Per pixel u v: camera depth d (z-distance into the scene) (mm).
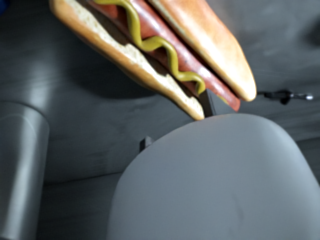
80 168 344
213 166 76
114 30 160
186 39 165
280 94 270
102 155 328
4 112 238
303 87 273
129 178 95
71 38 207
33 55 215
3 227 188
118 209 92
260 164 74
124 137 306
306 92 279
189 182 76
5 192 201
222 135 83
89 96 254
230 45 186
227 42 183
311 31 224
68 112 267
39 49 212
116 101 262
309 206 66
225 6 200
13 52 211
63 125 280
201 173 76
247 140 81
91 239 316
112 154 328
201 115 217
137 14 143
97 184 355
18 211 201
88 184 357
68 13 143
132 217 83
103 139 304
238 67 195
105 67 231
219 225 64
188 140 87
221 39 178
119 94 256
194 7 159
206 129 88
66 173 350
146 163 92
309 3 205
